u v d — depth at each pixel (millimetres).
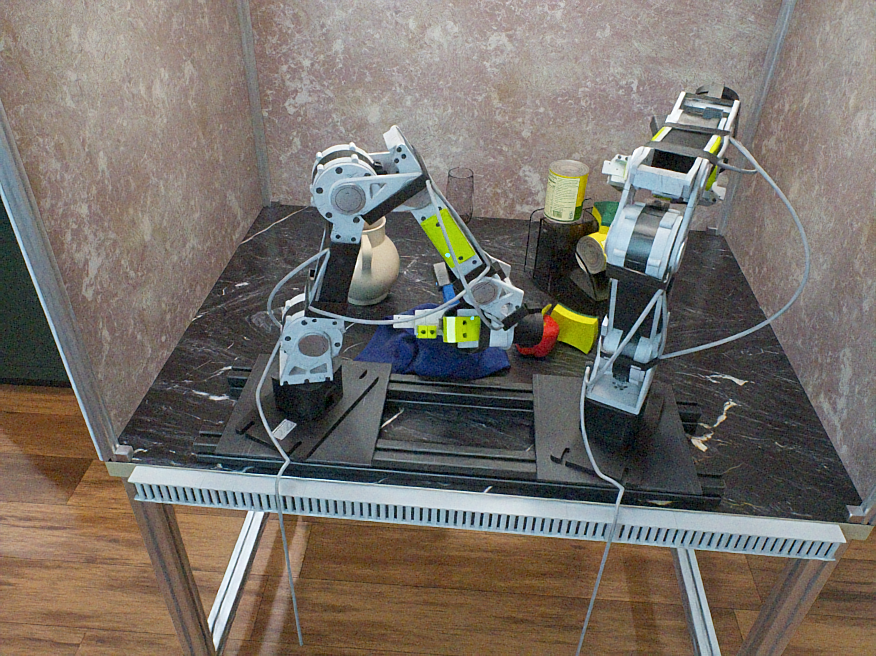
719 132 860
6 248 1990
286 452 987
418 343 1224
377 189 852
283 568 1859
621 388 1001
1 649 1661
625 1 1393
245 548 1659
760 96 1460
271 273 1469
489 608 1780
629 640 1720
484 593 1815
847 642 1731
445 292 1119
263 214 1684
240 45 1480
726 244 1622
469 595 1809
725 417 1147
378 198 852
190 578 1273
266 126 1613
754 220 1478
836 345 1113
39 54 821
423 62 1497
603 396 983
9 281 2059
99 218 977
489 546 1932
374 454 1006
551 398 1105
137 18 1042
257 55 1519
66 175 892
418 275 1478
